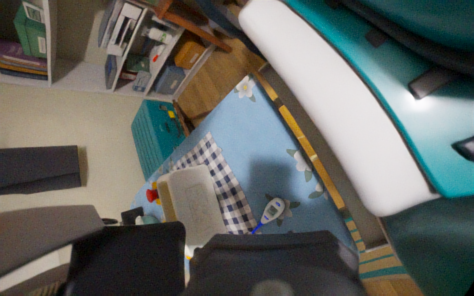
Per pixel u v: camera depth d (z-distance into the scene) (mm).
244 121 312
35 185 621
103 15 988
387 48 74
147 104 1027
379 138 86
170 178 290
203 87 1674
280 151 269
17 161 591
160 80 1625
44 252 53
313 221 235
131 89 1546
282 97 291
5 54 691
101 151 1071
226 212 348
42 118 834
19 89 794
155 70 1456
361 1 68
